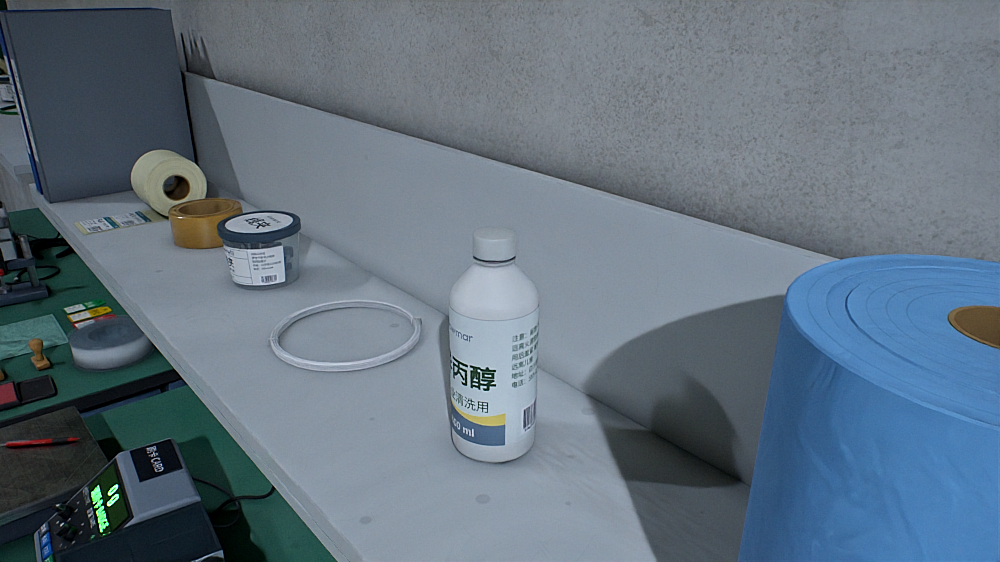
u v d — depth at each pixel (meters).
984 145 0.419
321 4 0.968
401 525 0.538
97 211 1.244
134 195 1.335
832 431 0.285
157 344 0.856
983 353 0.284
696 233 0.562
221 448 1.542
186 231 1.066
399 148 0.862
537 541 0.524
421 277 0.897
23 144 1.727
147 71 1.321
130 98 1.317
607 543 0.522
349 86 0.965
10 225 2.623
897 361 0.278
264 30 1.124
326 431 0.648
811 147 0.499
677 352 0.607
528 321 0.564
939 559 0.261
